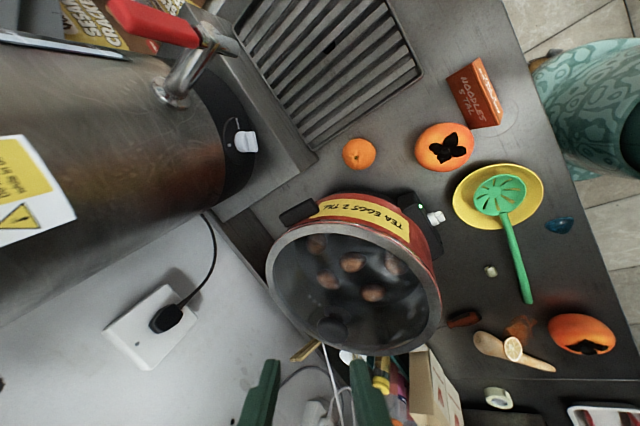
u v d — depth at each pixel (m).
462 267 0.445
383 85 0.337
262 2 0.357
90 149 0.160
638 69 0.501
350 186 0.450
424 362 0.533
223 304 0.445
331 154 0.434
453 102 0.334
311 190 0.486
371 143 0.400
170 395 0.328
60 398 0.255
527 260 0.397
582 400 0.486
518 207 0.356
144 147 0.194
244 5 0.372
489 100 0.279
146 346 0.306
